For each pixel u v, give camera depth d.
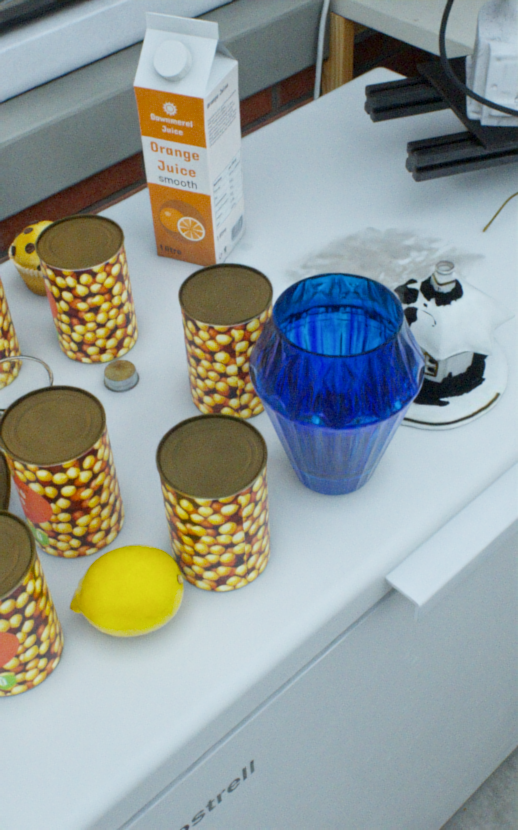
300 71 1.382
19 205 1.146
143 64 0.876
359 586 0.735
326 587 0.727
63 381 0.890
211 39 0.856
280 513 0.776
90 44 1.183
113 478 0.735
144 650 0.698
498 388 0.853
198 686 0.677
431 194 1.067
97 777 0.635
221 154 0.922
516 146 0.994
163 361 0.903
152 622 0.673
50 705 0.672
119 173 1.249
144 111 0.895
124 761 0.642
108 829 0.647
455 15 1.247
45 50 1.145
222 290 0.800
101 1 1.183
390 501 0.780
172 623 0.712
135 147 1.222
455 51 1.212
